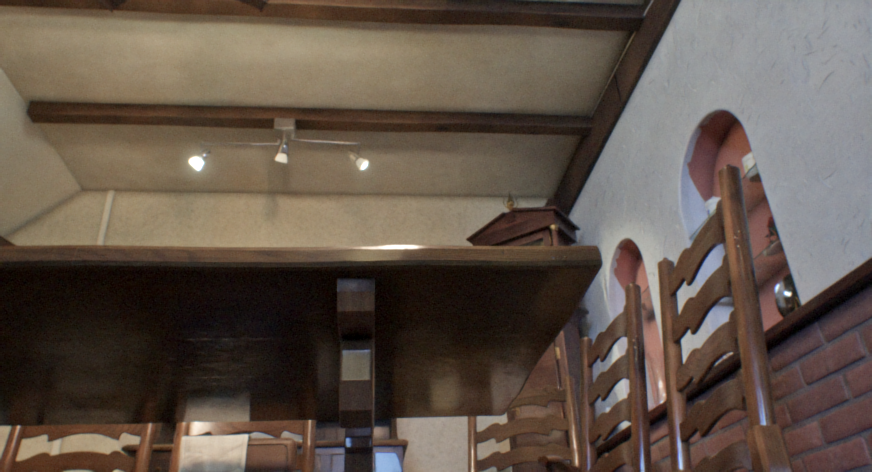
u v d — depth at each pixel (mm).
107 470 1806
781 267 1930
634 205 2687
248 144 2965
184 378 1321
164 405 1483
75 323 1057
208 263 910
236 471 1704
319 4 2408
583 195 3316
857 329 1439
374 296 942
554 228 3054
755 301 1014
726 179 1122
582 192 3332
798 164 1671
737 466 1060
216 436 1741
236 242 3442
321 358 1248
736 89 1954
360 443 1112
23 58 2669
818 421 1560
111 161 3288
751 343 984
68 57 2673
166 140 3161
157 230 3434
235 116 2940
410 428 3075
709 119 2158
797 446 1630
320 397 1475
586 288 1017
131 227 3429
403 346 1209
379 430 3027
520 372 1372
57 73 2749
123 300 988
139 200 3506
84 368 1246
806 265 1638
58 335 1099
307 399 1485
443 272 947
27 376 1274
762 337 989
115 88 2839
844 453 1467
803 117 1652
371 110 3019
